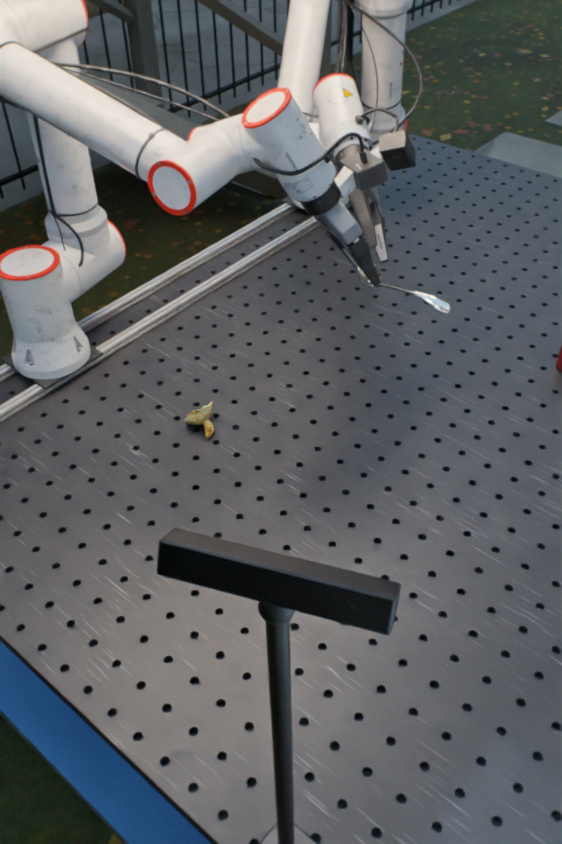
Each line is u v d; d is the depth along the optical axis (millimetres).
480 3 6034
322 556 1221
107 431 1442
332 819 934
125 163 1121
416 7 5464
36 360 1494
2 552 1241
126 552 1235
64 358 1507
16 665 1703
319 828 927
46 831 1664
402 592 1169
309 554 1224
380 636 1115
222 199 3756
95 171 4012
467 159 2249
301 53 1519
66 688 1066
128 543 1262
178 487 1335
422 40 5419
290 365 1572
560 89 4696
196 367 1574
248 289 1778
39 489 1339
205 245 3442
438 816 934
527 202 2064
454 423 1437
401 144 1314
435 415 1454
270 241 1934
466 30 5558
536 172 2179
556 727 1024
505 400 1480
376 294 1752
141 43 3755
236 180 3142
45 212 3699
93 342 1644
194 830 1446
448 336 1632
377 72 1716
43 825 1673
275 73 4683
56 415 1477
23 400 1484
